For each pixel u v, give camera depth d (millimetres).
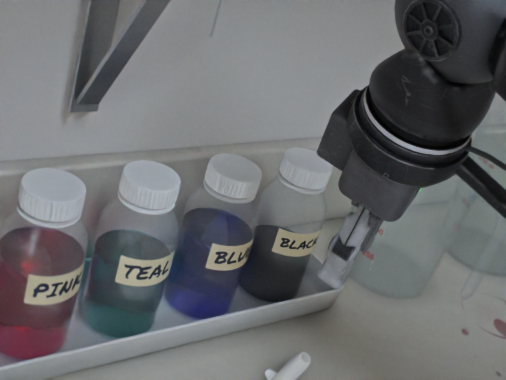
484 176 460
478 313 861
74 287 606
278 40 773
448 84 411
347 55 839
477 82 411
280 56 785
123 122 719
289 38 780
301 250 739
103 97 692
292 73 807
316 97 845
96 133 708
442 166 448
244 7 728
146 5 562
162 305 720
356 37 832
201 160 768
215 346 701
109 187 721
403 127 432
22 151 675
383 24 845
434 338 801
